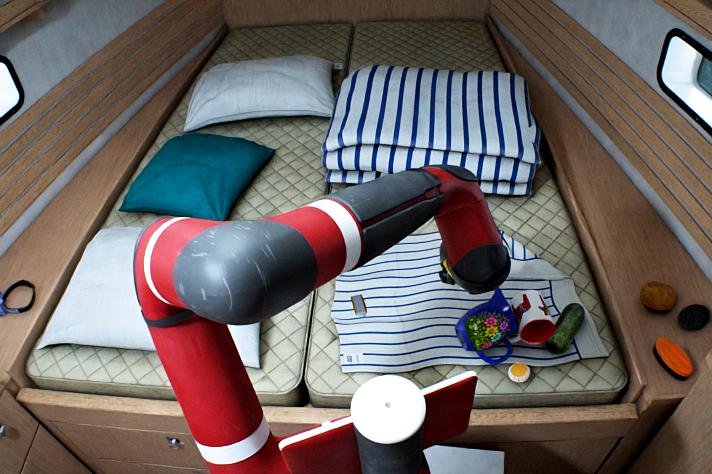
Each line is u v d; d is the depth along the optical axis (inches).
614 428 48.57
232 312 20.74
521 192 63.05
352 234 24.36
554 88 82.07
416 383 48.37
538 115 77.23
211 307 20.83
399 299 54.66
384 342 51.21
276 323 53.67
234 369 28.10
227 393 27.58
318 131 75.88
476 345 47.23
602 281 54.22
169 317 25.52
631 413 47.09
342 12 101.00
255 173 70.11
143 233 24.76
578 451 52.26
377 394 23.82
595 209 63.16
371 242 25.24
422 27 98.21
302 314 54.41
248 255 20.62
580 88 73.92
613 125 68.31
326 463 26.57
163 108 81.51
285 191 67.31
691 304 52.70
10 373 49.61
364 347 50.94
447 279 42.21
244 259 20.51
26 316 55.73
